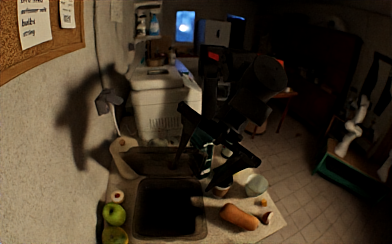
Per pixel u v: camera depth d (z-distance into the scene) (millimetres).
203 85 540
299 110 2505
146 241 318
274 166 1663
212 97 546
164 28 3140
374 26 926
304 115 2383
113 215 317
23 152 120
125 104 1001
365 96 1000
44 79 187
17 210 69
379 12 704
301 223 985
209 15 3233
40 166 157
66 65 270
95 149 433
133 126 798
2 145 75
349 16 1318
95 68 470
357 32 1290
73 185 254
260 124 160
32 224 86
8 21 55
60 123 248
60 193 195
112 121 670
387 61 888
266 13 3004
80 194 273
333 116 1756
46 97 198
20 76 117
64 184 219
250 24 3597
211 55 416
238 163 213
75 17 257
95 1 350
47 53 174
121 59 896
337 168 1261
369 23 996
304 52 2252
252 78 195
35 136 158
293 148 1952
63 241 138
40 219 110
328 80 1921
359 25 1200
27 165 123
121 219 330
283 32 2643
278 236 919
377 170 895
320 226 900
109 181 479
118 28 758
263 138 2144
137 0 1090
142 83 554
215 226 382
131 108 905
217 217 410
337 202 1079
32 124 152
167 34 3239
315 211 1062
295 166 1646
